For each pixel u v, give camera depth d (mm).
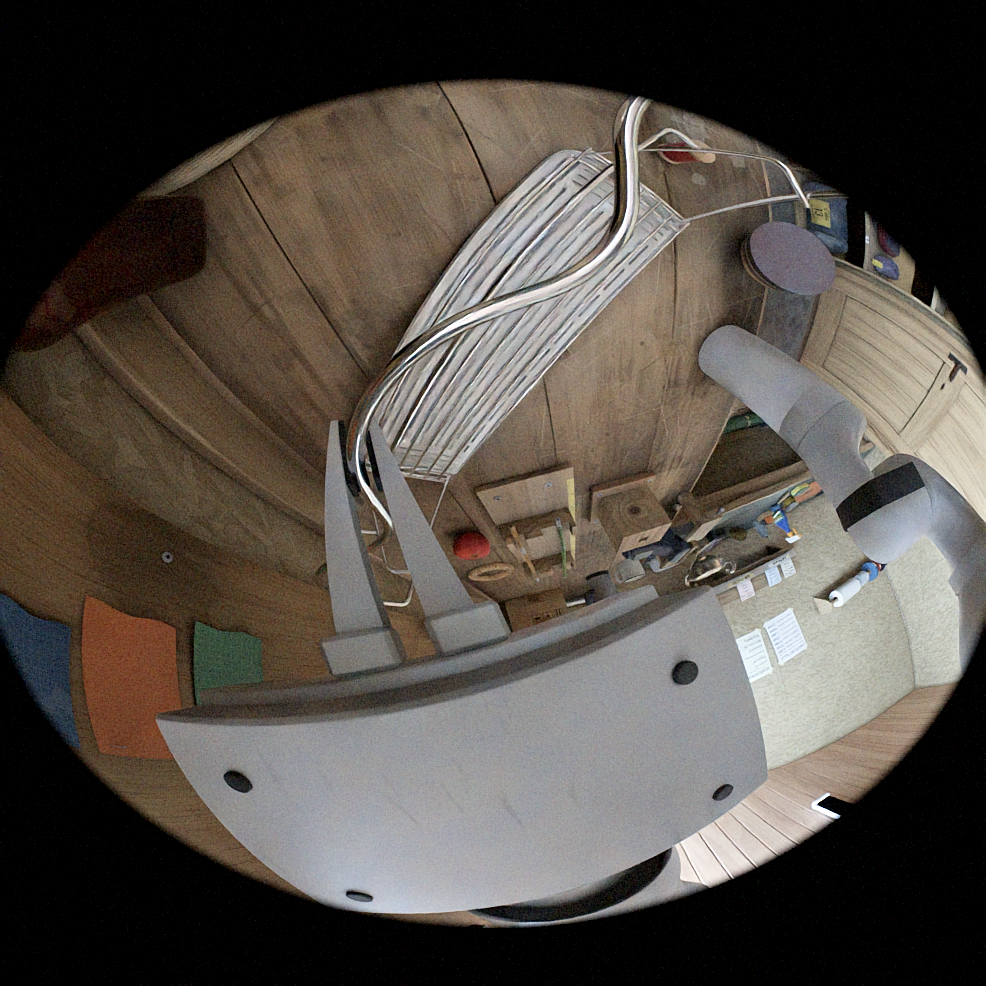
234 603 172
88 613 54
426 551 76
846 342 748
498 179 97
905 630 533
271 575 225
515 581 934
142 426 132
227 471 221
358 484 89
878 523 111
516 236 149
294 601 239
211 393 197
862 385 800
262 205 70
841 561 1044
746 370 221
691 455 479
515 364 257
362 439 74
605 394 325
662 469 503
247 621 176
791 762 466
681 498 611
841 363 882
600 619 69
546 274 175
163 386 139
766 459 1581
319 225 108
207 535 186
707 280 184
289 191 68
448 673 58
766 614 1084
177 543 140
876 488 110
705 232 129
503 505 482
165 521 135
